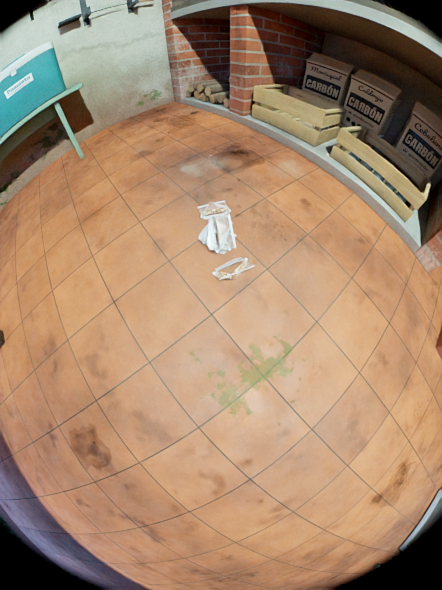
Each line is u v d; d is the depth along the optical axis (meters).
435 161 0.459
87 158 0.858
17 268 0.571
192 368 0.439
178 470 0.329
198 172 0.718
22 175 0.794
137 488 0.294
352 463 0.298
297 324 0.474
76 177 0.783
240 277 0.530
